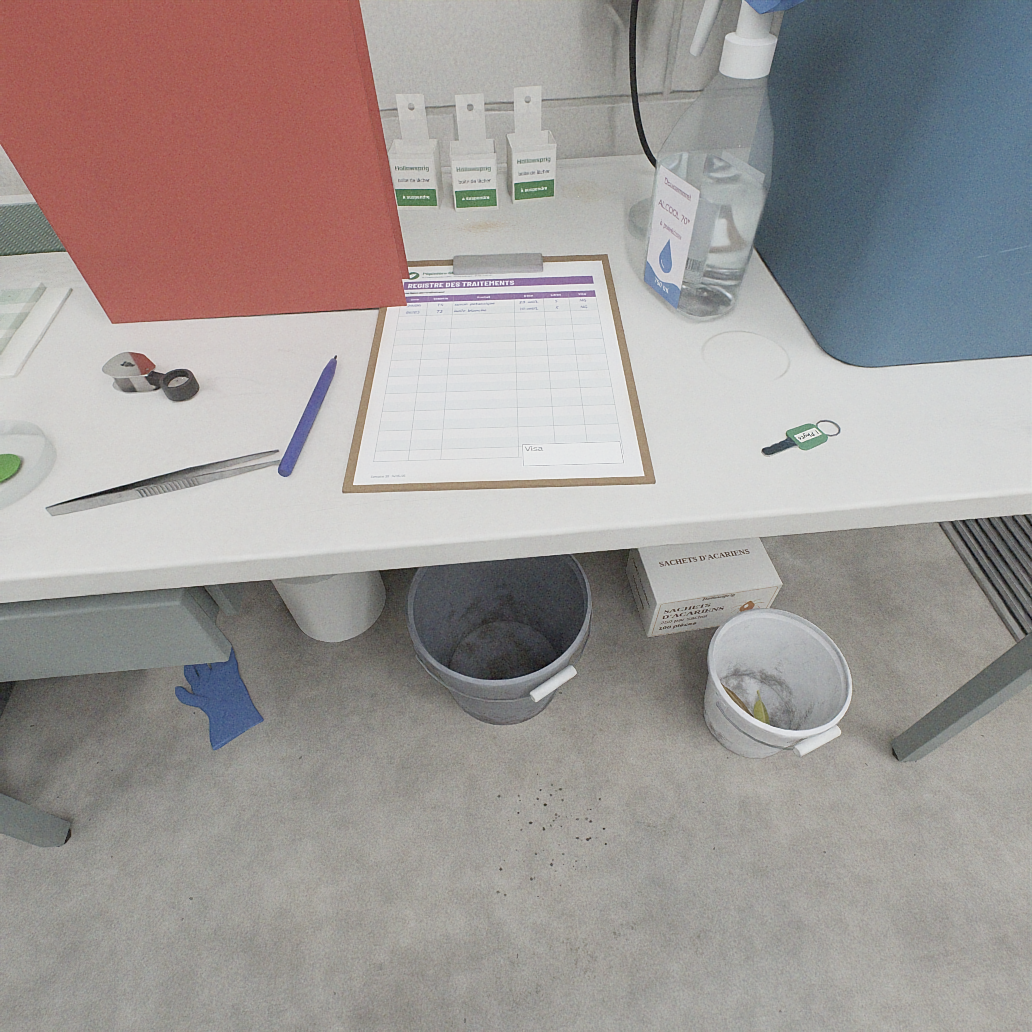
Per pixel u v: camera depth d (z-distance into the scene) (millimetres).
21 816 933
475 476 453
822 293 526
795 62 537
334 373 531
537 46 708
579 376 521
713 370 526
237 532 431
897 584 1297
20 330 583
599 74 734
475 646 1228
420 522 432
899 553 1345
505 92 740
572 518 431
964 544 1352
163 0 410
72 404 521
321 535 427
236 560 419
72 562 418
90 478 467
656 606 1143
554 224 691
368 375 530
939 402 495
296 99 457
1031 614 1234
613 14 691
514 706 1028
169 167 488
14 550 426
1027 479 442
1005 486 439
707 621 1223
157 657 545
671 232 536
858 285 481
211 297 576
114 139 472
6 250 685
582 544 438
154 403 519
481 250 660
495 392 511
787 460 460
